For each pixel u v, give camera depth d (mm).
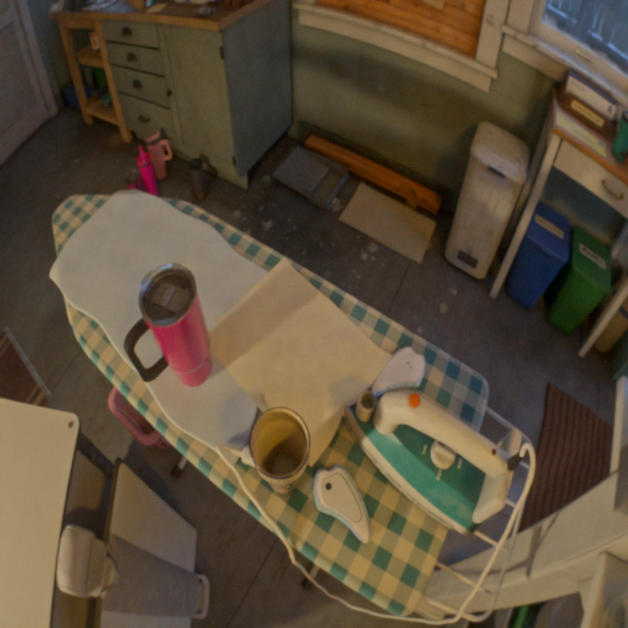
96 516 657
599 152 1097
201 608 950
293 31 1999
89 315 716
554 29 1229
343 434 604
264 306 726
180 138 2177
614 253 1523
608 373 1588
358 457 584
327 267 1938
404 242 2018
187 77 1835
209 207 2169
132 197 891
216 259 785
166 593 730
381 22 1686
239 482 564
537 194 1371
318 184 2228
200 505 1361
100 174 2389
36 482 542
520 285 1745
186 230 830
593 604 295
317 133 2358
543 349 1680
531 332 1732
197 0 1567
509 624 968
